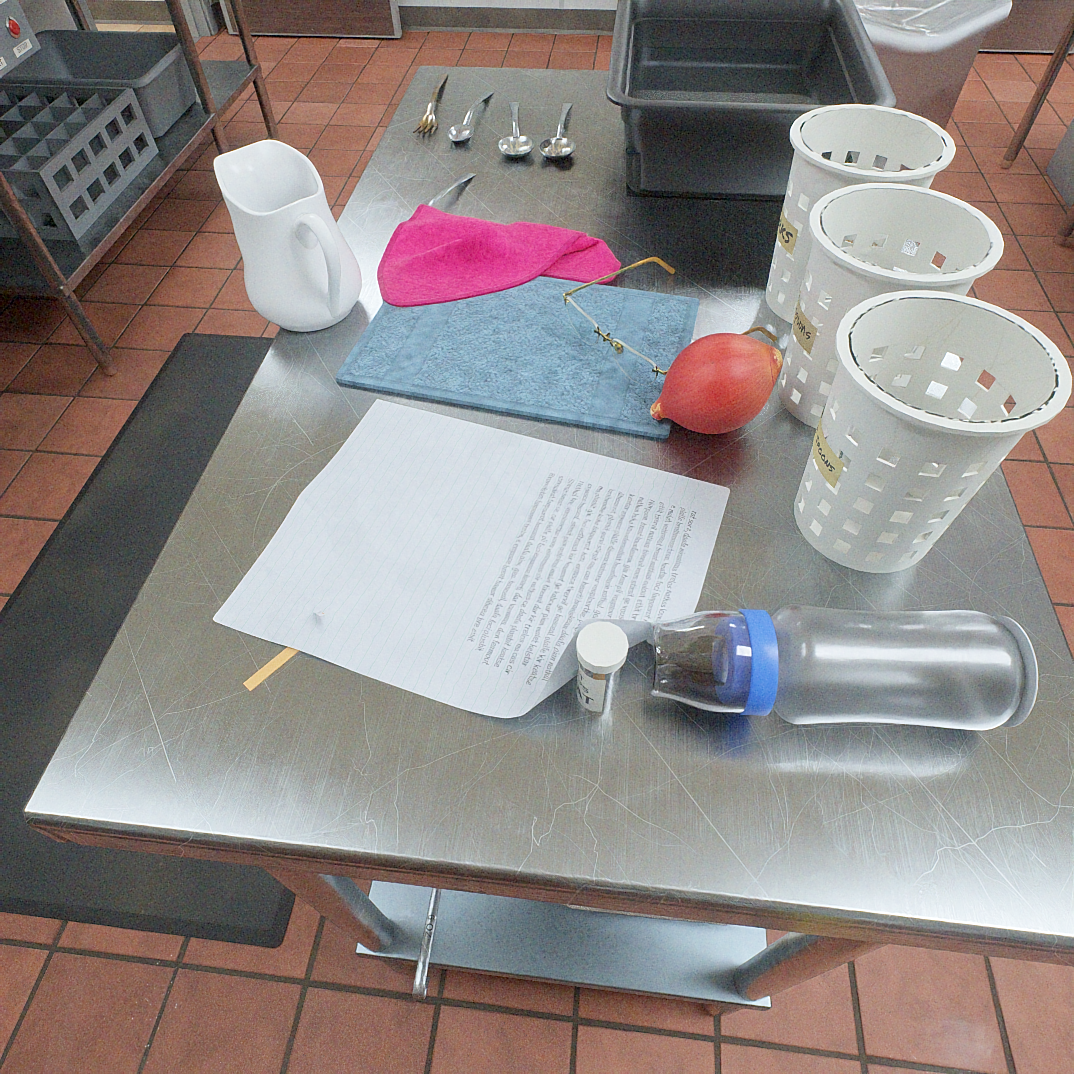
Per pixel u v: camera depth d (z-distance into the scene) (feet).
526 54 11.003
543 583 1.512
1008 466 5.703
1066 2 10.096
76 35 7.713
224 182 1.819
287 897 3.883
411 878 1.246
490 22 11.494
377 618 1.464
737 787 1.249
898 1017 3.521
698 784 1.254
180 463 5.853
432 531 1.602
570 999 3.593
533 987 3.627
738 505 1.634
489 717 1.335
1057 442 5.856
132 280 7.498
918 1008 3.542
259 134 9.510
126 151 6.913
